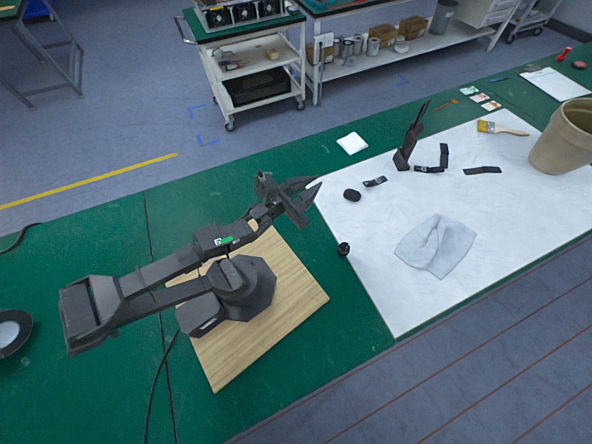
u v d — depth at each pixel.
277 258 0.785
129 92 2.708
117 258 0.808
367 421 1.187
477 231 0.831
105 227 0.872
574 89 1.235
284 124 2.368
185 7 3.941
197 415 0.588
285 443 1.151
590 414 1.185
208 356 0.644
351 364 0.637
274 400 0.600
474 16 2.618
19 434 0.578
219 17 1.648
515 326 1.393
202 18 1.774
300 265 0.771
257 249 0.803
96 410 0.598
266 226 0.504
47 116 2.509
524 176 0.953
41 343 0.679
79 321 0.359
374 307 0.710
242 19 1.709
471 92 1.246
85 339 0.356
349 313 0.702
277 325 0.680
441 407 1.209
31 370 0.645
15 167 2.137
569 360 1.303
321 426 1.181
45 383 0.629
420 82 2.694
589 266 1.568
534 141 1.053
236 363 0.634
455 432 1.160
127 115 2.492
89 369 0.643
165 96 2.655
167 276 0.424
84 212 0.908
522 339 1.358
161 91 2.707
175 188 0.959
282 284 0.740
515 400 1.218
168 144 2.253
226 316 0.687
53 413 0.597
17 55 3.202
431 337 1.372
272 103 2.550
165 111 2.515
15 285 0.767
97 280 0.397
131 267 0.790
